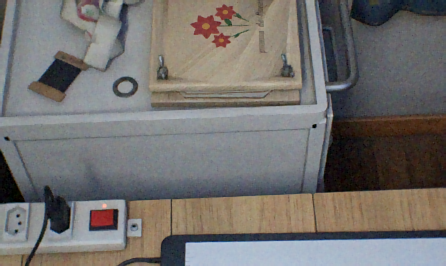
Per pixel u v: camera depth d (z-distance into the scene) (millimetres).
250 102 999
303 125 1002
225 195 1149
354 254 923
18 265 933
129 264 931
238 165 1083
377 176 1849
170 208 969
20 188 1104
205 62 988
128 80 1035
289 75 964
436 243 929
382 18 1409
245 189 1137
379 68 1708
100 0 1038
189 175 1100
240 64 986
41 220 936
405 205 966
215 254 926
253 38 1007
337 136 1898
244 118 984
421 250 924
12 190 1602
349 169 1860
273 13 1029
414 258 919
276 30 1013
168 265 920
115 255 937
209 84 970
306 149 1056
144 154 1051
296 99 996
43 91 1021
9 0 1085
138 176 1097
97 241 921
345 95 1784
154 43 1005
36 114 1011
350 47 1049
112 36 1019
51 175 1086
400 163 1866
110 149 1038
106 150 1040
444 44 1650
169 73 980
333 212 962
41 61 1056
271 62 986
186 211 967
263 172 1100
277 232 950
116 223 929
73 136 1003
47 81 1027
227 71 980
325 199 972
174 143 1032
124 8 1103
